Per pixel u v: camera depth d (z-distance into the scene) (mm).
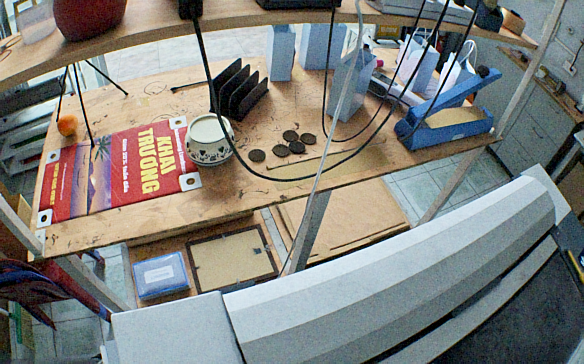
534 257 465
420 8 435
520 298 451
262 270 1217
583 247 485
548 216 506
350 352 339
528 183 554
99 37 312
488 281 423
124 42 318
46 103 1536
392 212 1429
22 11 1140
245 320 344
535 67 656
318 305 362
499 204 501
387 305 368
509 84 1783
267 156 727
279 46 839
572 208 1356
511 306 441
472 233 448
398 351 361
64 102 809
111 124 755
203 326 364
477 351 448
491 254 429
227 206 630
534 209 499
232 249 1262
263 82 843
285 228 1364
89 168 652
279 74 917
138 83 882
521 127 1783
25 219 753
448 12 457
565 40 1400
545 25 1514
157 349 333
